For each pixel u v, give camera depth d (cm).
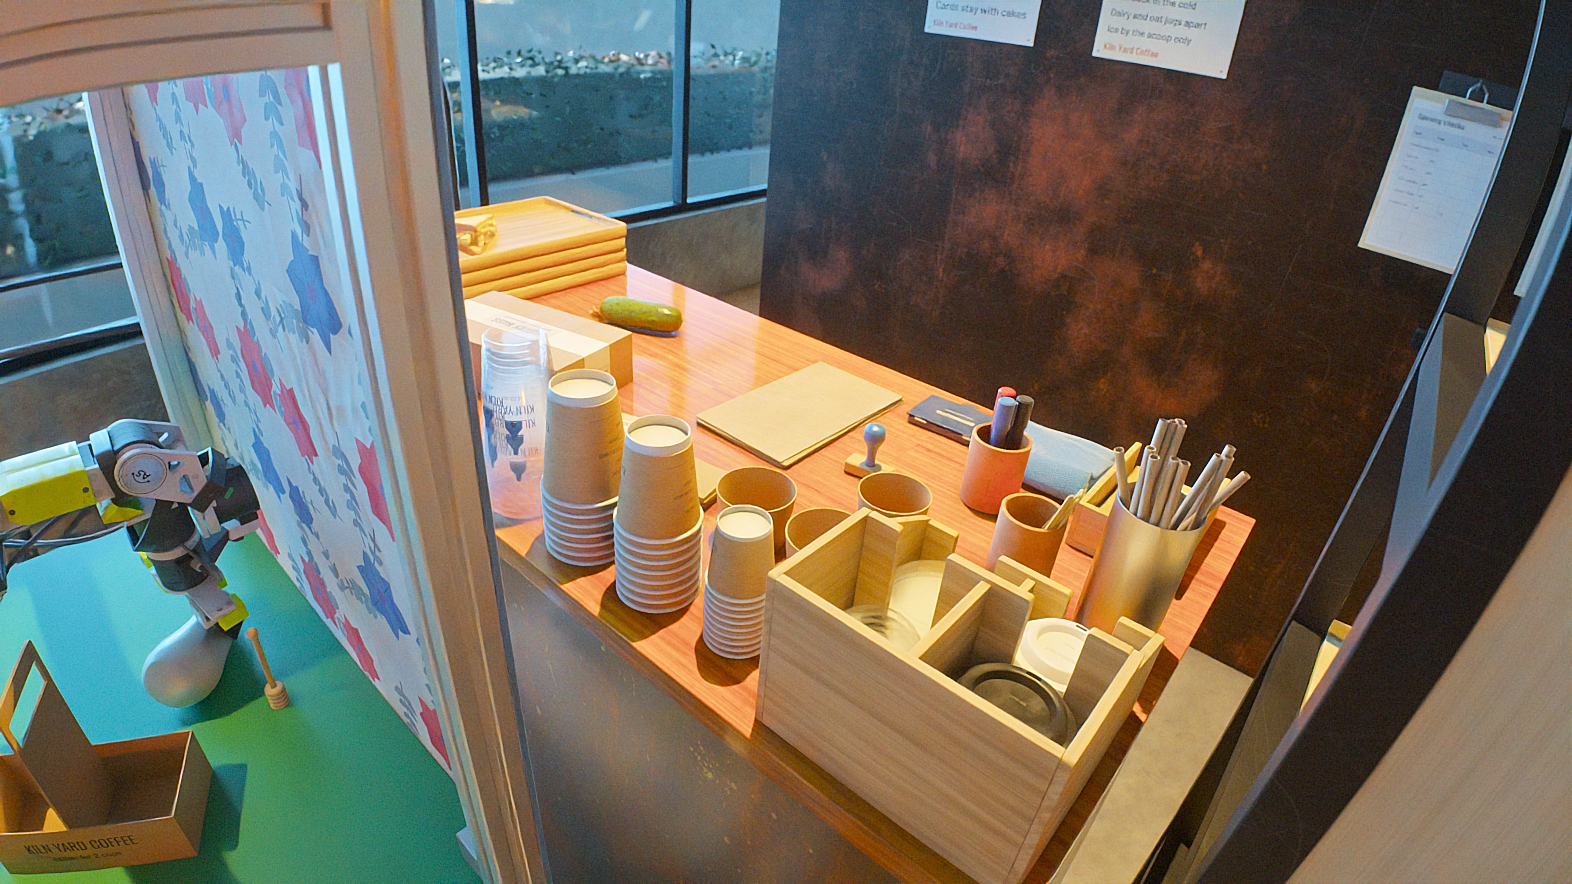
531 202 155.6
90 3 23.1
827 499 89.1
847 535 60.4
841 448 99.1
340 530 70.4
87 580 92.4
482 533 46.4
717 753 68.6
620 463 73.5
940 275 219.0
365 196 33.8
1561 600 24.8
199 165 65.2
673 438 66.9
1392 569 29.9
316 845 67.3
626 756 81.9
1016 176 195.0
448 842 69.4
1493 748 27.8
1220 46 154.7
